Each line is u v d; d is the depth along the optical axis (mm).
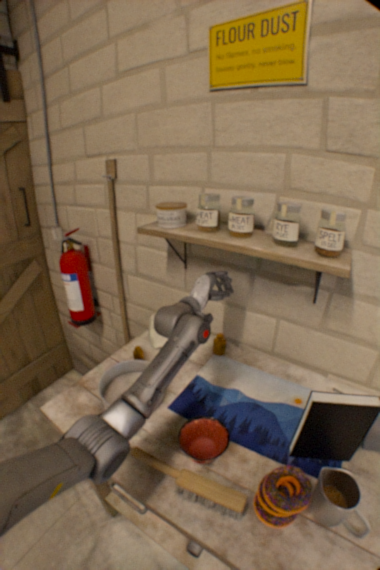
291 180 698
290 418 710
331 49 502
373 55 464
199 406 772
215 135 774
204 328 605
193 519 479
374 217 601
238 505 454
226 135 751
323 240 591
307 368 890
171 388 841
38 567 901
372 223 610
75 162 1189
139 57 789
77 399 788
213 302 1025
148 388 521
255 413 738
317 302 786
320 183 655
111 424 463
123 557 954
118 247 1222
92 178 1155
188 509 500
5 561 907
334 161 611
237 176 787
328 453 562
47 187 1403
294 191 709
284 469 488
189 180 889
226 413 745
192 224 872
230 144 757
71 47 933
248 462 601
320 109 576
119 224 1161
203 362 948
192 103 768
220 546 428
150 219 1049
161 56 746
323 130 596
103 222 1217
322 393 521
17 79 1178
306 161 653
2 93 1126
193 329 599
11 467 261
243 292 932
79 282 1297
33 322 1703
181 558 803
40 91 1151
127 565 927
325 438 542
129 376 882
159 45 732
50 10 920
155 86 808
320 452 567
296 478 466
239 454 624
